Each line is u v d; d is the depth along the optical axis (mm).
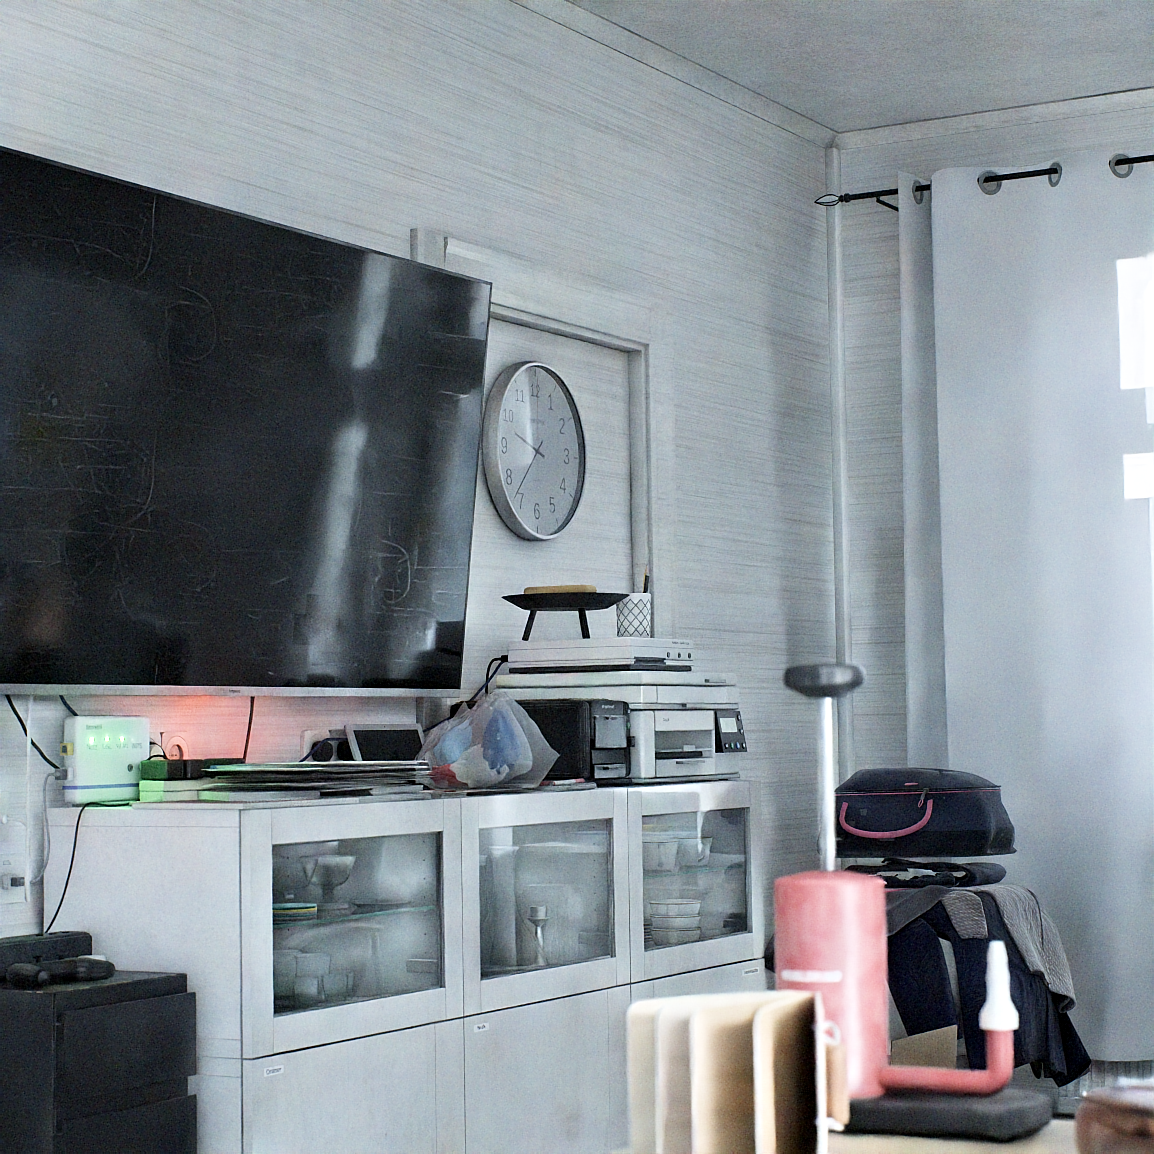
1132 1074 6263
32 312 3821
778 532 6539
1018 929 5588
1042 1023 5542
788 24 5832
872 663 6815
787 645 6555
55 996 3566
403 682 4765
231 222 4225
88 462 3953
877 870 5721
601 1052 4722
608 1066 4742
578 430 5663
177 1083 3791
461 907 4322
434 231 5159
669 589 5961
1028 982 5510
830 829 1848
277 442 4375
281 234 4347
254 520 4333
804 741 6620
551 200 5585
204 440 4200
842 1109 1696
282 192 4706
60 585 3915
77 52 4217
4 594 3808
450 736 4656
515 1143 4441
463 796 4349
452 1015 4282
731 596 6281
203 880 3856
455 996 4293
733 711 5354
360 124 4942
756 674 6386
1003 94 6512
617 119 5871
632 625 5273
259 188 4644
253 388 4306
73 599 3944
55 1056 3561
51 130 4152
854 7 5703
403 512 4728
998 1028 1768
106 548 4004
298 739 4672
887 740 6782
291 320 4387
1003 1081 1772
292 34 4756
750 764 6332
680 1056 1642
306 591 4477
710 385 6232
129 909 3926
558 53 5642
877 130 6847
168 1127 3742
